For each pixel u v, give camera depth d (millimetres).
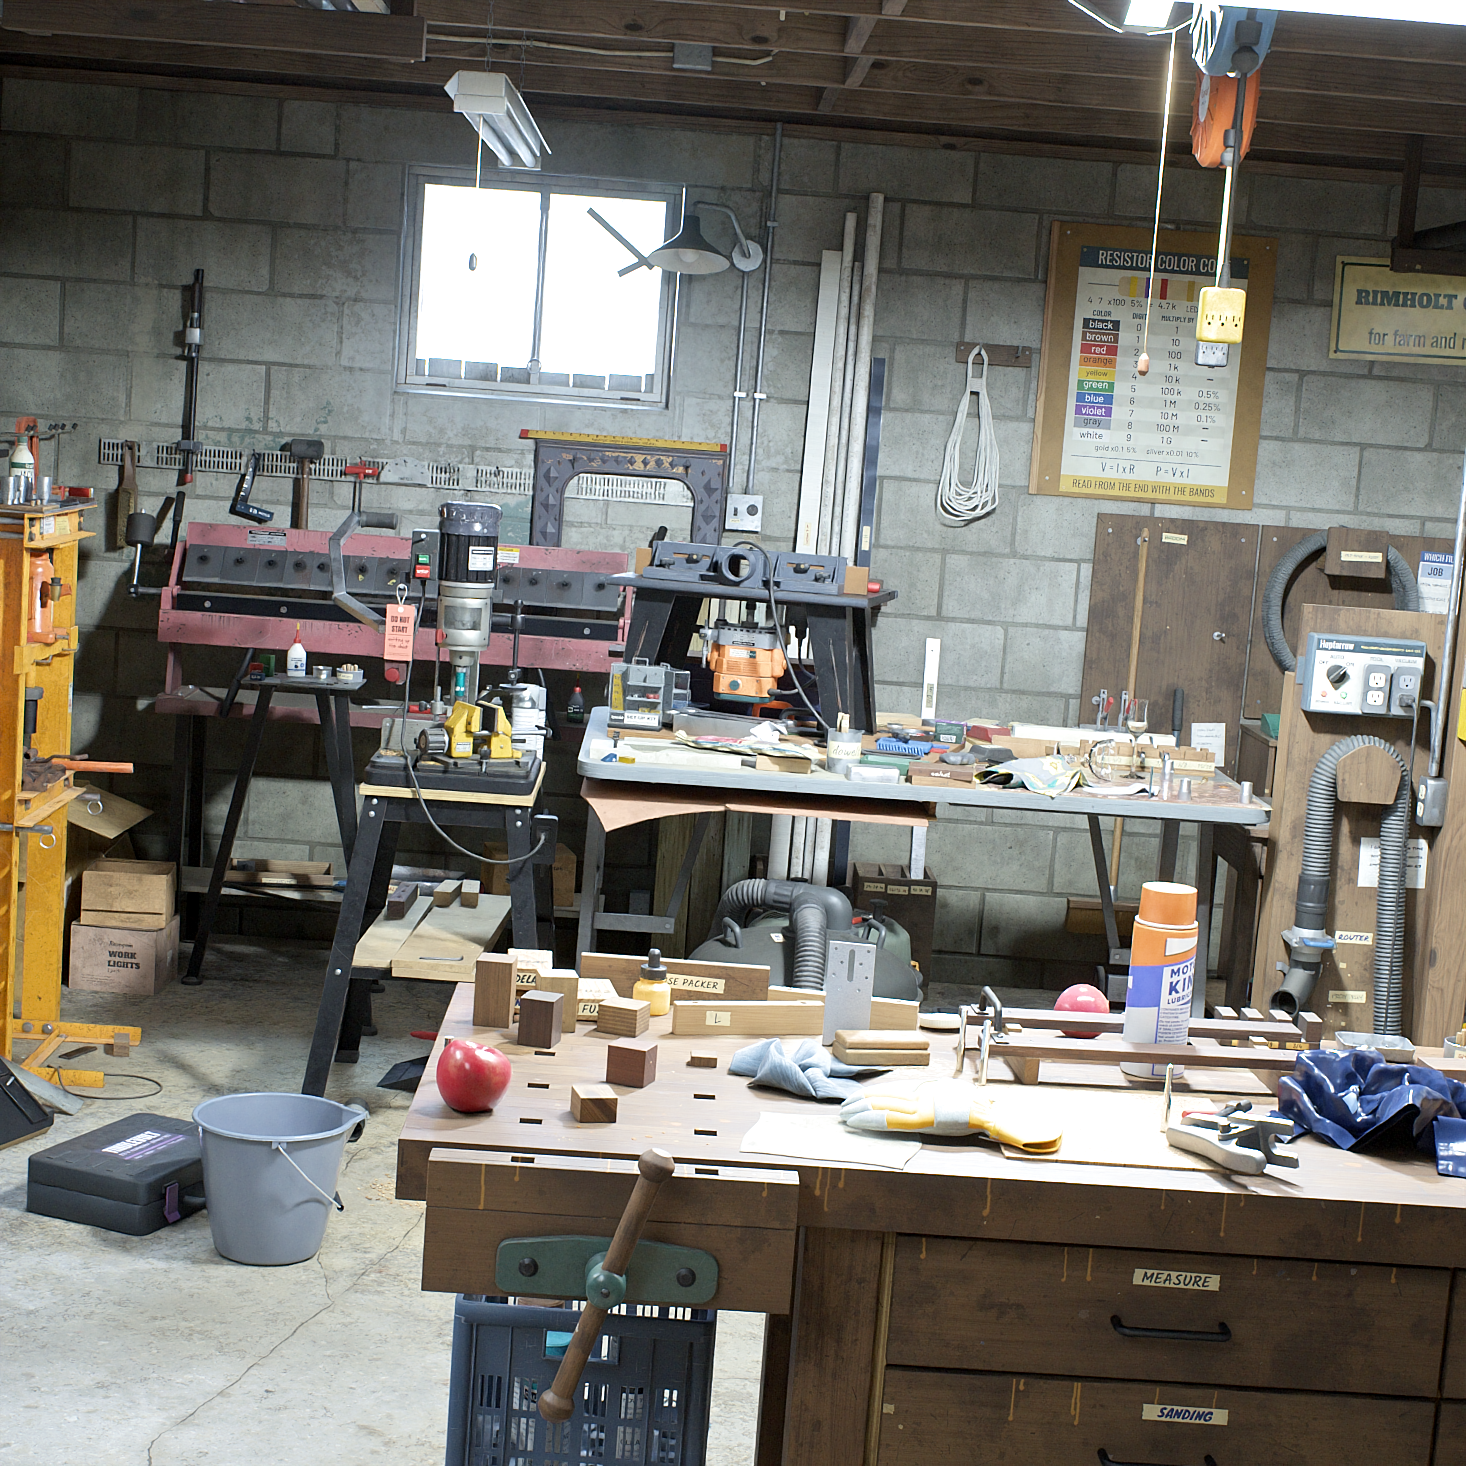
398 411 7452
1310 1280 2883
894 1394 2891
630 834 7635
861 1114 2927
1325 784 5522
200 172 7349
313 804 7603
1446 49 5268
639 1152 2797
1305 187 7418
